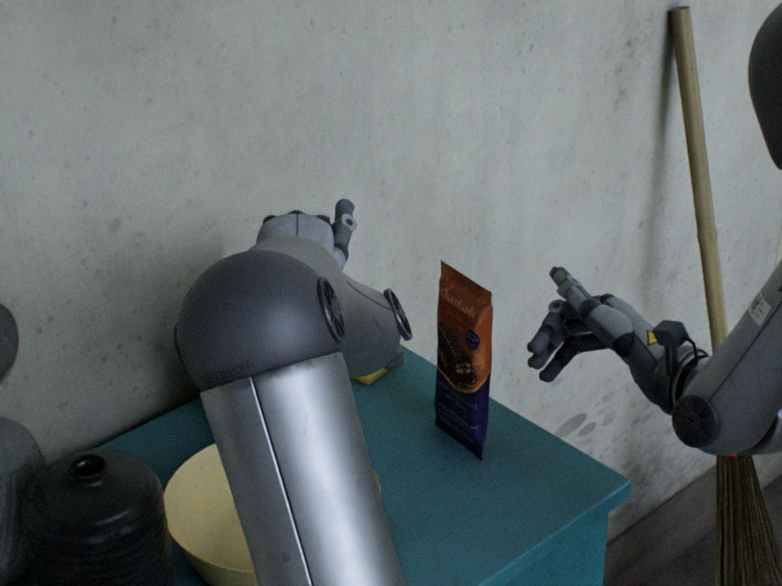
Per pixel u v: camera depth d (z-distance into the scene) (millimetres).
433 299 1730
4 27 1179
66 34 1223
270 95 1415
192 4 1305
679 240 2090
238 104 1390
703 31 1919
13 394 1334
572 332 1337
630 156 1912
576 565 1354
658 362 1224
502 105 1678
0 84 1197
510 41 1643
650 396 1242
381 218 1604
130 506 1073
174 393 1482
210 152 1389
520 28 1647
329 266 865
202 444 1400
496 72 1647
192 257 1426
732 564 2083
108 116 1287
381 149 1560
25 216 1266
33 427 1366
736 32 1978
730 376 1078
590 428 2120
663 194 2009
